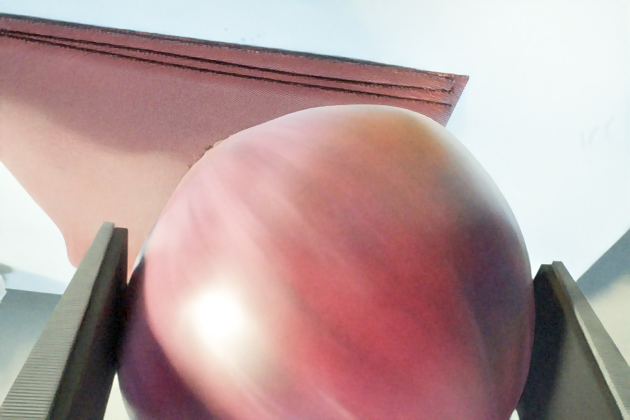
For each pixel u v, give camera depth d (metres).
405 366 0.075
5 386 0.598
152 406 0.082
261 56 0.226
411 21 0.205
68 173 0.334
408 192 0.084
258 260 0.077
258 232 0.079
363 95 0.233
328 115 0.096
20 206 0.405
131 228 0.400
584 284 0.640
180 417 0.079
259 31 0.219
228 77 0.232
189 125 0.269
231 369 0.075
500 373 0.083
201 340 0.077
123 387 0.088
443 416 0.078
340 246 0.077
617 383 0.085
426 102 0.235
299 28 0.215
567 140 0.258
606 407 0.082
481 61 0.219
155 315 0.082
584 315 0.094
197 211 0.086
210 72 0.232
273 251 0.077
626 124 0.243
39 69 0.242
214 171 0.092
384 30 0.211
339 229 0.078
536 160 0.275
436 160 0.090
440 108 0.236
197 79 0.236
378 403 0.074
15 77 0.249
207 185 0.090
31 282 0.583
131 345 0.085
